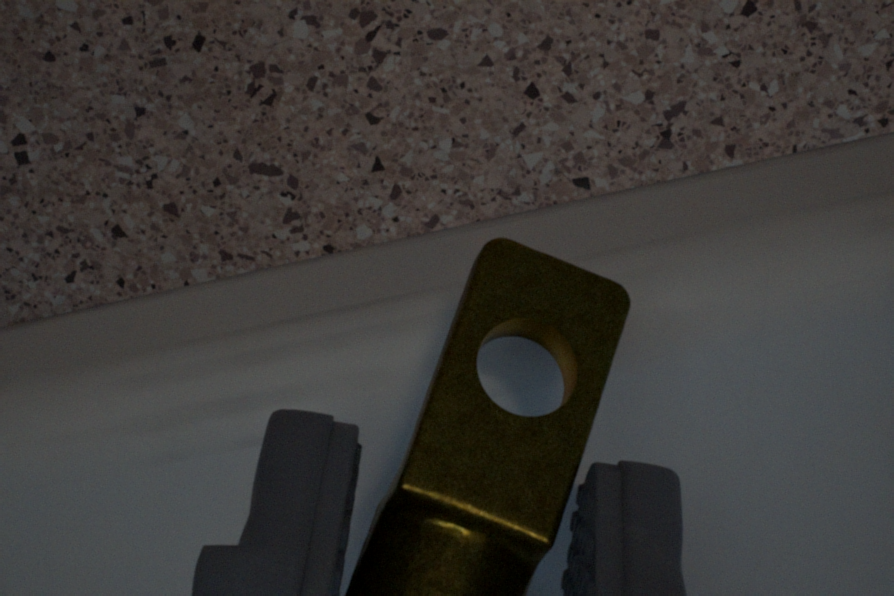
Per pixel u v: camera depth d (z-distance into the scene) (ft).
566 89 3.611
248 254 3.795
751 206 1.077
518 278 0.876
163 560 1.129
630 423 1.073
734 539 1.105
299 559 0.749
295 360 1.085
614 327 0.877
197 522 1.116
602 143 3.657
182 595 1.140
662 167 3.674
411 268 1.118
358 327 1.086
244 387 1.088
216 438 1.092
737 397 1.063
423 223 3.748
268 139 3.683
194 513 1.113
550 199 3.714
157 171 3.722
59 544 1.128
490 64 3.596
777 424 1.069
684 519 1.100
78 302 3.859
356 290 1.113
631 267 1.063
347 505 0.805
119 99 3.658
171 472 1.101
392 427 1.081
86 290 3.846
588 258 1.076
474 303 0.868
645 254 1.067
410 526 0.842
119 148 3.704
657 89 3.603
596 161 3.674
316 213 3.749
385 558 0.840
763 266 1.045
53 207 3.766
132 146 3.701
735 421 1.070
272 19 3.573
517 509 0.838
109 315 1.168
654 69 3.585
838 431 1.070
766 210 1.069
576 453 0.853
